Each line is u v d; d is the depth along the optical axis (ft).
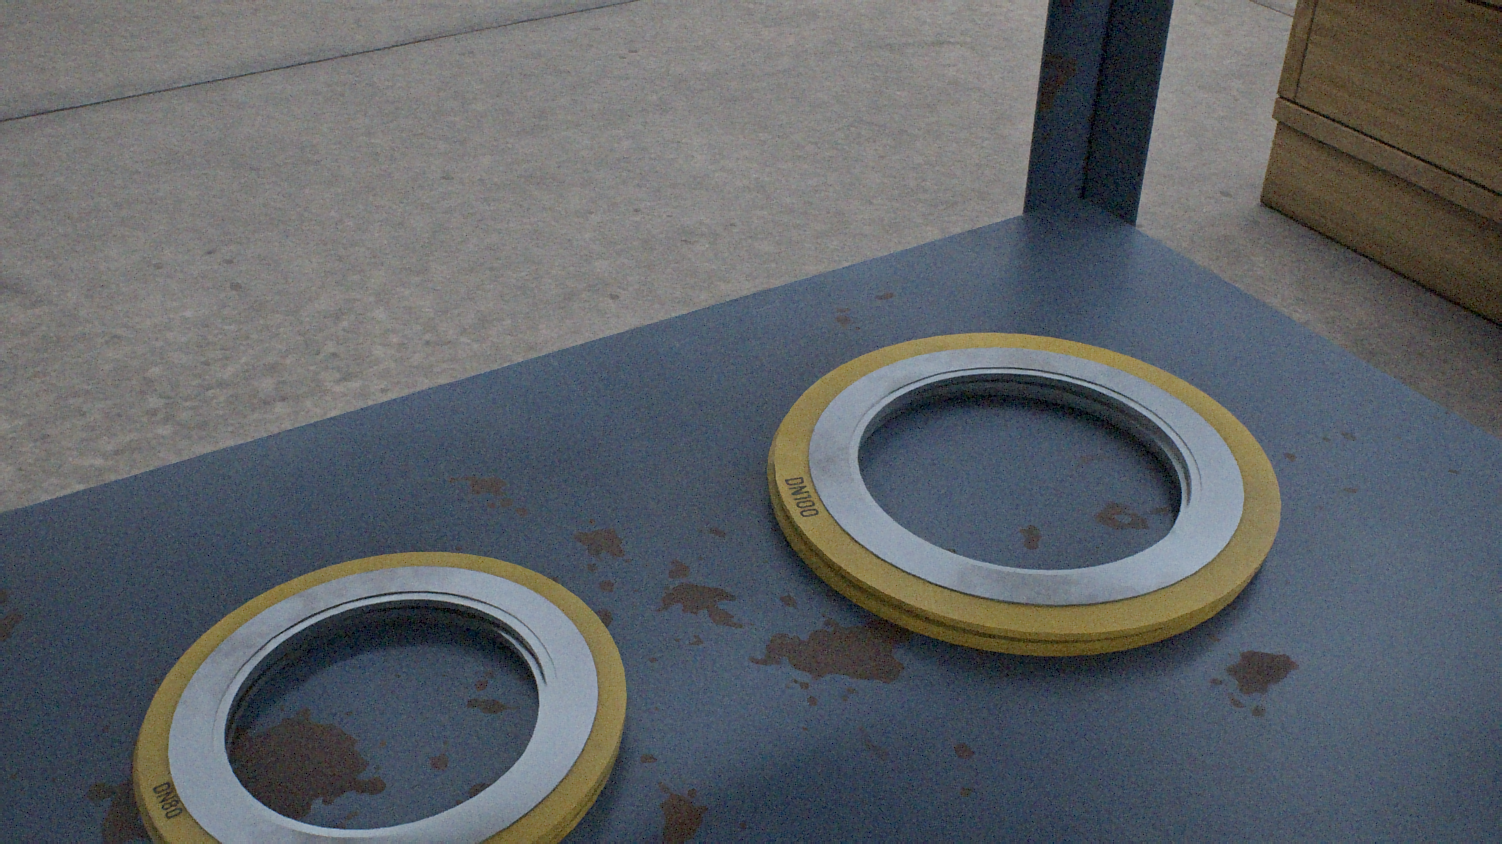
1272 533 1.595
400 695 1.452
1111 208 2.307
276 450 1.784
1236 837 1.312
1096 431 1.822
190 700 1.384
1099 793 1.353
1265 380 1.916
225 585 1.584
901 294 2.095
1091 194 2.338
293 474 1.745
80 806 1.337
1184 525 1.605
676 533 1.658
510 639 1.478
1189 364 1.947
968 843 1.306
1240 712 1.436
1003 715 1.432
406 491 1.719
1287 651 1.506
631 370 1.931
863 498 1.638
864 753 1.392
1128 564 1.548
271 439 1.803
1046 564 1.616
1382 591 1.581
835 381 1.836
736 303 2.073
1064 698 1.451
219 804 1.283
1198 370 1.935
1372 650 1.507
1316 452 1.787
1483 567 1.614
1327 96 2.946
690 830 1.317
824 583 1.589
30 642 1.511
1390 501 1.709
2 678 1.469
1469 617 1.548
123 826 1.319
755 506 1.698
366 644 1.510
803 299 2.083
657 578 1.595
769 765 1.379
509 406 1.862
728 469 1.756
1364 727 1.421
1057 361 1.870
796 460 1.700
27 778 1.364
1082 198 2.344
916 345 1.905
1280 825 1.323
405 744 1.399
